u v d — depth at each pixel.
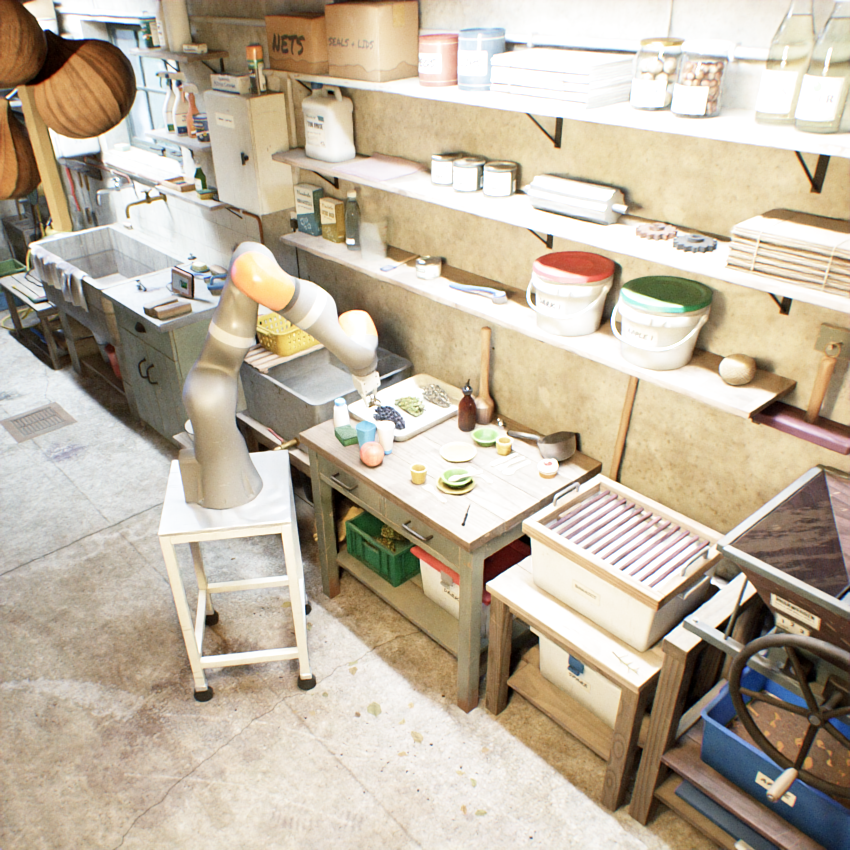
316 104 2.873
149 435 4.595
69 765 2.749
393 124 2.870
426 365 3.268
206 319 3.851
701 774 2.210
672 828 2.456
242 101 3.230
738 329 2.150
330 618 3.286
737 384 2.059
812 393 1.980
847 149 1.570
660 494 2.580
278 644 3.178
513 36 2.310
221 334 2.324
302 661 2.883
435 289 2.728
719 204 2.057
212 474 2.553
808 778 1.825
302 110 2.948
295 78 2.821
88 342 5.177
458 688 2.824
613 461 2.604
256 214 3.822
